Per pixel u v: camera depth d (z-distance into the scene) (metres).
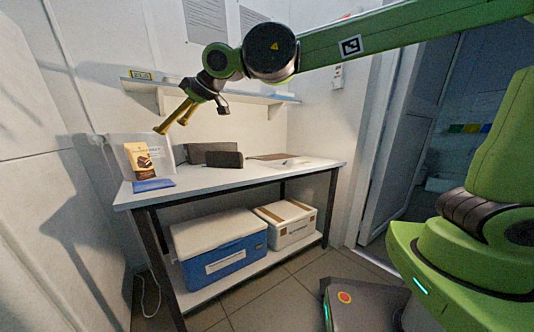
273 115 1.148
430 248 0.399
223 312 0.784
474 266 0.332
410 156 1.276
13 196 0.329
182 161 0.963
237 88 1.016
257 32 0.282
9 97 0.395
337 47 0.314
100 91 0.702
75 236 0.497
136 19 0.698
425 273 0.375
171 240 1.069
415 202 1.966
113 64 0.700
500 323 0.275
